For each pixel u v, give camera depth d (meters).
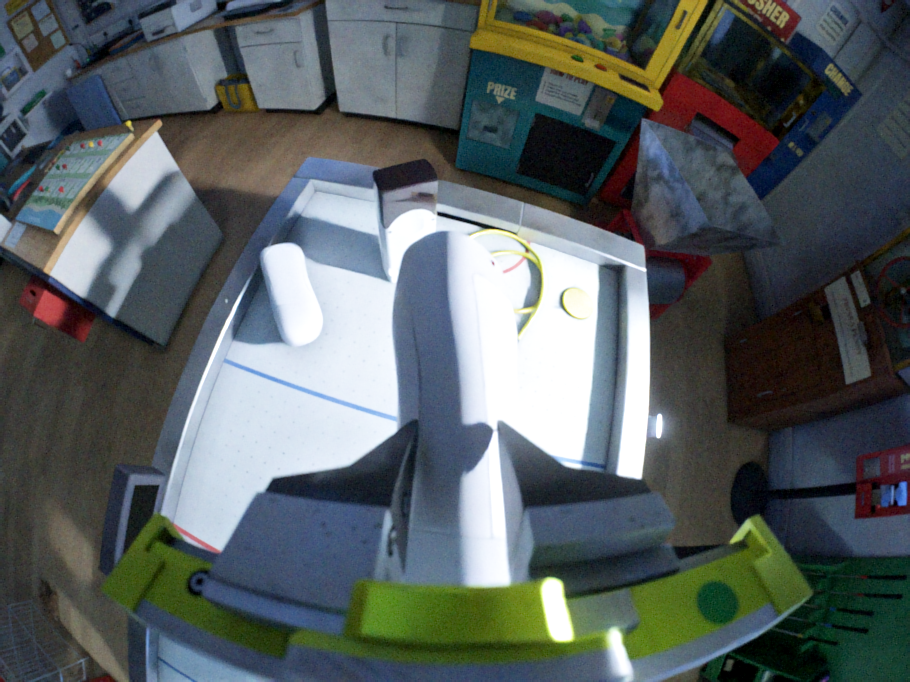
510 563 0.084
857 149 0.729
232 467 0.404
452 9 1.066
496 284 0.178
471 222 0.694
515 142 1.443
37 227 0.517
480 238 0.601
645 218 1.029
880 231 0.675
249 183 1.560
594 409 0.502
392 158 1.713
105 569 0.209
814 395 0.834
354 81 1.532
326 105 1.862
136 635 0.226
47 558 0.595
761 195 1.477
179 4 0.904
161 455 0.359
